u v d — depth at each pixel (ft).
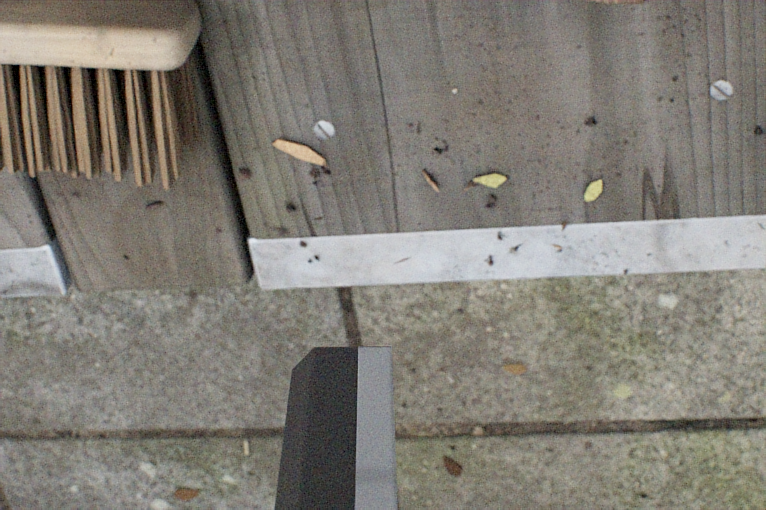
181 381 5.659
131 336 5.573
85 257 1.977
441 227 1.854
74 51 1.666
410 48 1.720
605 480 5.578
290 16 1.723
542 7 1.663
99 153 1.766
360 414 0.393
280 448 5.768
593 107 1.723
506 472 5.638
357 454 0.370
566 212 1.811
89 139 1.744
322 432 0.383
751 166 1.732
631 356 5.236
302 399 0.407
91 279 1.997
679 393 5.294
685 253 1.813
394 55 1.729
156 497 6.046
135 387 5.718
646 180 1.767
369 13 1.703
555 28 1.675
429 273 1.895
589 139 1.748
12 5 1.710
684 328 5.128
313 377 0.417
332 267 1.915
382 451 0.371
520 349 5.301
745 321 5.068
